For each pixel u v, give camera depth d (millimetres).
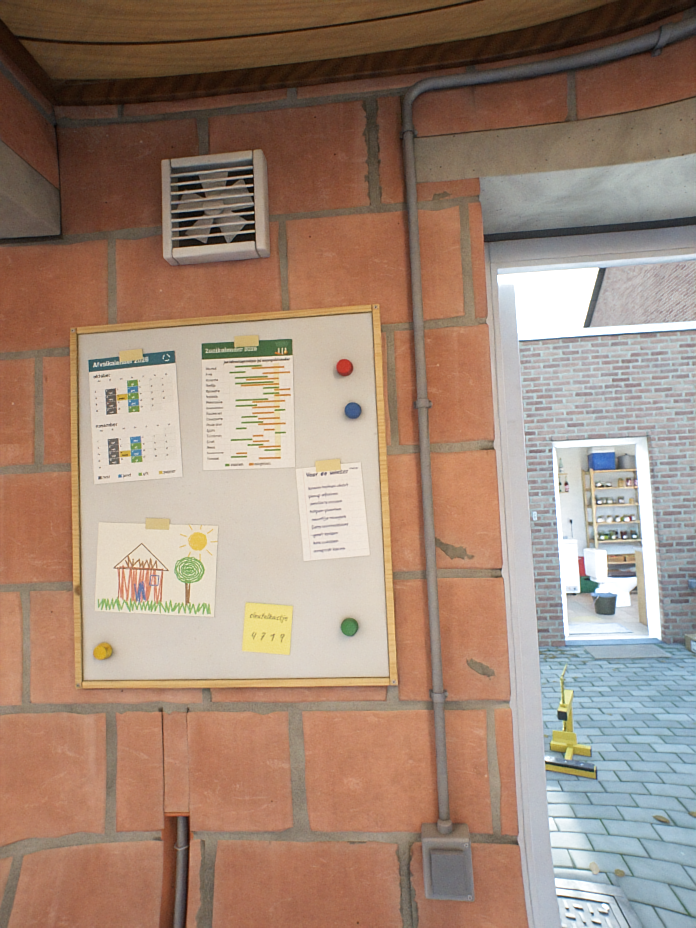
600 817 2643
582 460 8809
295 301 877
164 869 850
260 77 887
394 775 822
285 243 885
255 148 898
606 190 909
